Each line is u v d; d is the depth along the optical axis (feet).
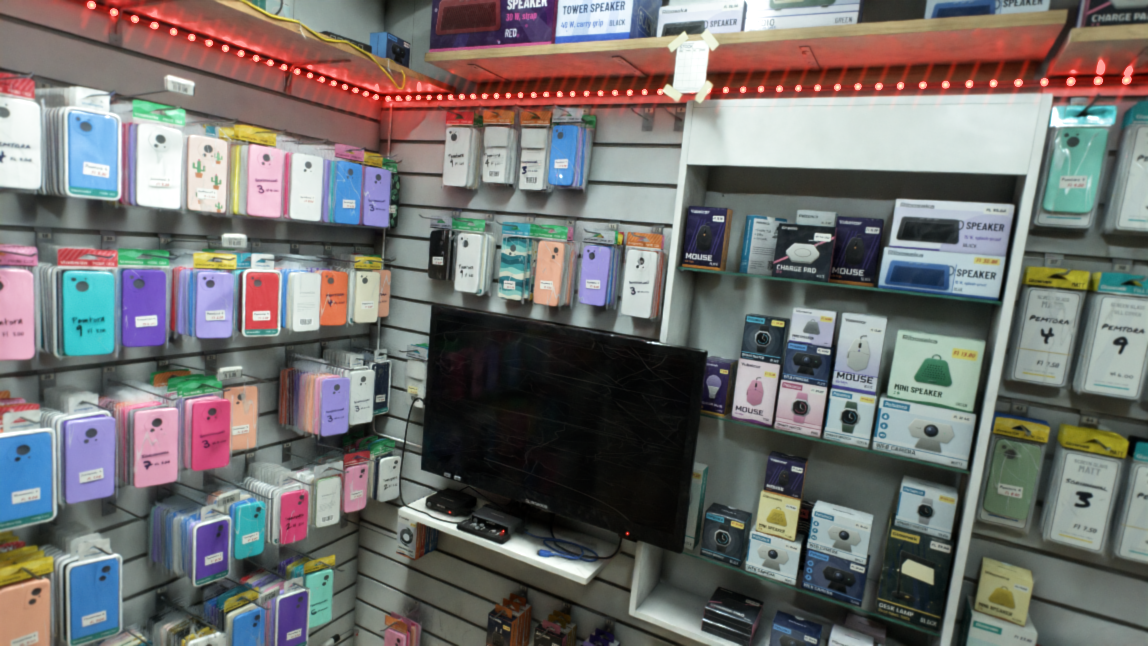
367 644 7.497
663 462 4.805
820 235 4.389
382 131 6.807
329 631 7.243
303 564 6.378
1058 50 3.800
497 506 6.131
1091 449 3.947
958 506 4.424
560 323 5.989
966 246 3.989
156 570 5.383
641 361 4.830
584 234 5.454
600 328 5.751
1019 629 4.102
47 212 4.355
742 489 5.276
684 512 4.757
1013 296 3.839
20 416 3.853
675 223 4.803
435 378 5.802
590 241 5.437
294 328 5.431
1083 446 3.966
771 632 4.738
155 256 4.426
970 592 4.520
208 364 5.513
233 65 5.331
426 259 6.649
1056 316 3.979
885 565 4.338
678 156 5.293
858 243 4.393
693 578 5.538
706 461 5.405
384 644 6.889
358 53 5.264
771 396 4.638
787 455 4.729
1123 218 3.742
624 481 4.972
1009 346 4.304
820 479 4.977
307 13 5.915
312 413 5.967
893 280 4.190
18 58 4.101
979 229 3.950
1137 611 4.084
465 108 6.323
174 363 5.262
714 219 4.734
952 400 4.083
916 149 4.023
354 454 6.431
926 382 4.150
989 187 4.320
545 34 5.036
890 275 4.197
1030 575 4.173
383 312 6.757
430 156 6.525
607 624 5.932
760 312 5.102
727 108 4.559
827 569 4.523
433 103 6.457
